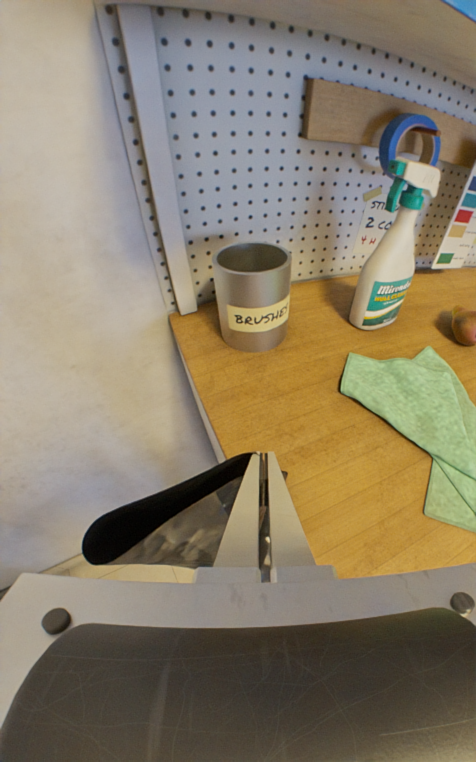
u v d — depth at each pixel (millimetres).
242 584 64
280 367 418
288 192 369
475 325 461
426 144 325
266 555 271
